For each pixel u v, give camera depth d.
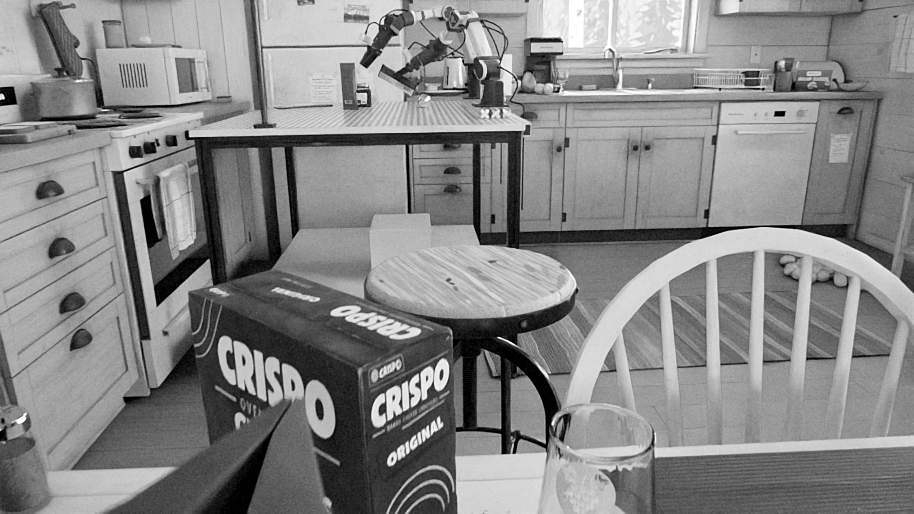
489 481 0.541
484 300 0.944
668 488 0.525
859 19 3.935
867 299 3.020
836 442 0.588
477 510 0.506
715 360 0.755
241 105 3.315
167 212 2.089
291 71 3.403
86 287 1.822
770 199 3.905
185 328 2.412
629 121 3.730
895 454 0.565
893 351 0.755
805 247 0.738
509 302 0.935
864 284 0.751
